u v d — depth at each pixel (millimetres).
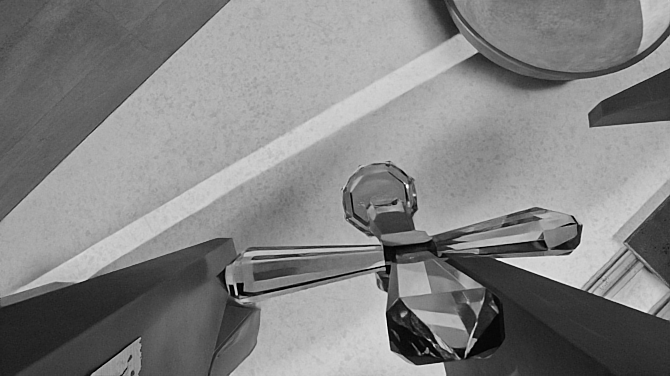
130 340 59
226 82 453
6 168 401
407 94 437
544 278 74
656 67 420
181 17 424
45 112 384
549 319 53
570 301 60
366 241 425
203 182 444
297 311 423
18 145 390
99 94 421
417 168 428
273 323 424
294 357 419
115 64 405
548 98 425
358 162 433
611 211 410
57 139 425
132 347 59
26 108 363
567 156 418
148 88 459
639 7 379
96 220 448
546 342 50
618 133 417
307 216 432
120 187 450
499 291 65
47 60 341
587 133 419
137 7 370
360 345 416
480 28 420
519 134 424
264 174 440
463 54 436
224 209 439
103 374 51
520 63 350
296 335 421
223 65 455
